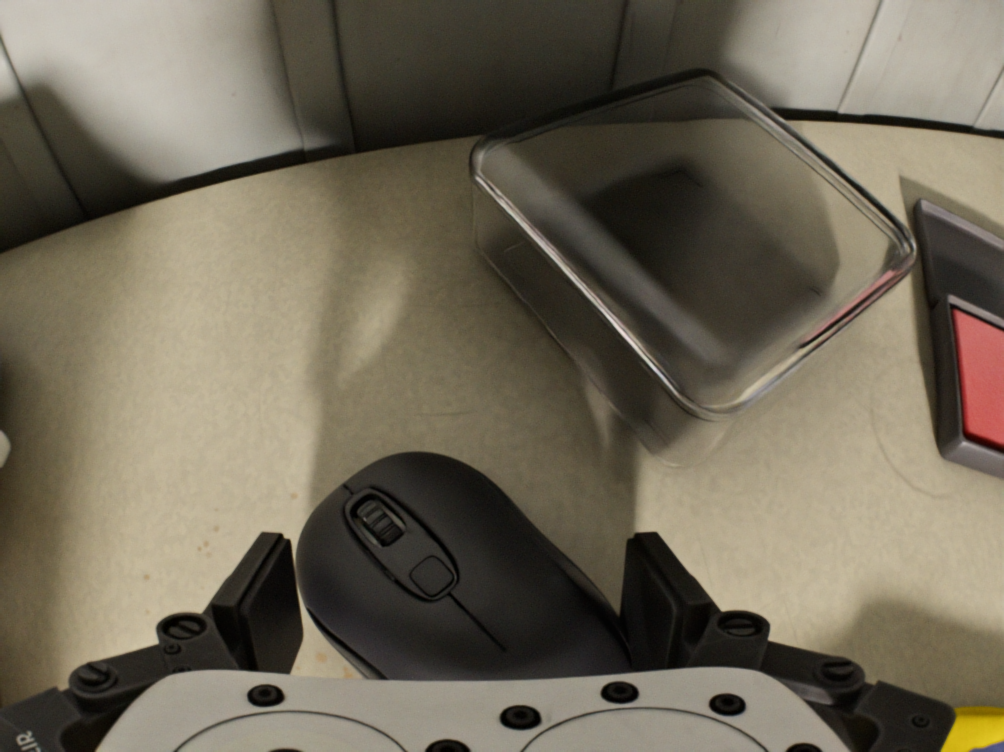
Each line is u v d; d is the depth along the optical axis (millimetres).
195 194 242
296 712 66
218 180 268
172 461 178
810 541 175
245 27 205
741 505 181
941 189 276
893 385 206
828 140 285
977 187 284
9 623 140
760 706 70
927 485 185
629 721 68
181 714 61
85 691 74
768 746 60
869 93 301
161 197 263
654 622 122
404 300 214
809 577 169
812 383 205
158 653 91
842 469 188
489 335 208
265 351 201
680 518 178
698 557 172
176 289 214
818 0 245
